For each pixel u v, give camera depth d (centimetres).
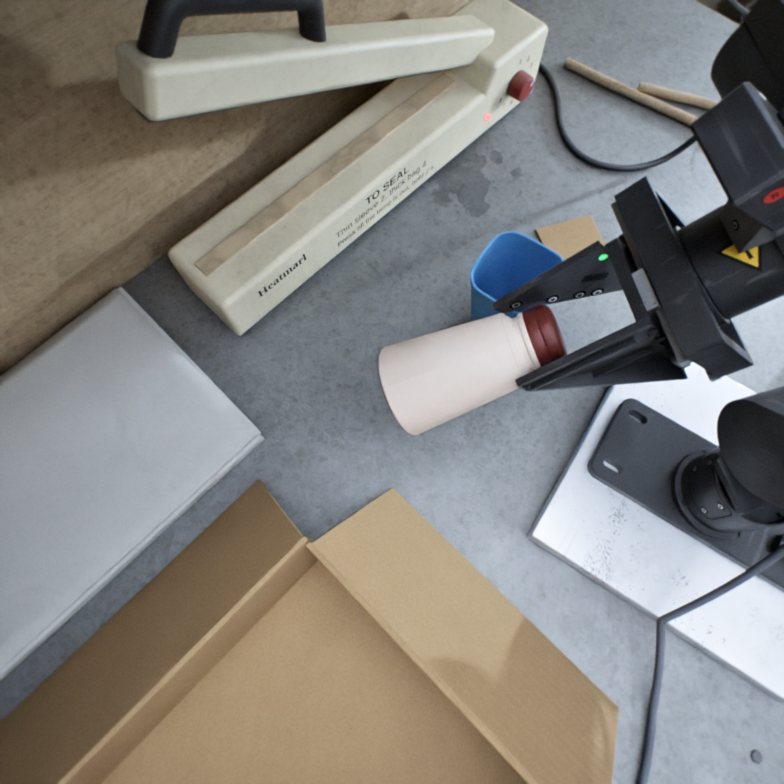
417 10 56.4
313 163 48.9
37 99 35.3
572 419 46.8
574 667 39.0
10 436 43.9
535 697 34.3
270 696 38.6
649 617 41.0
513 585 41.8
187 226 52.7
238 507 41.9
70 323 47.7
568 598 41.5
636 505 42.5
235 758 37.2
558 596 41.6
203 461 43.3
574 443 46.0
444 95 52.1
